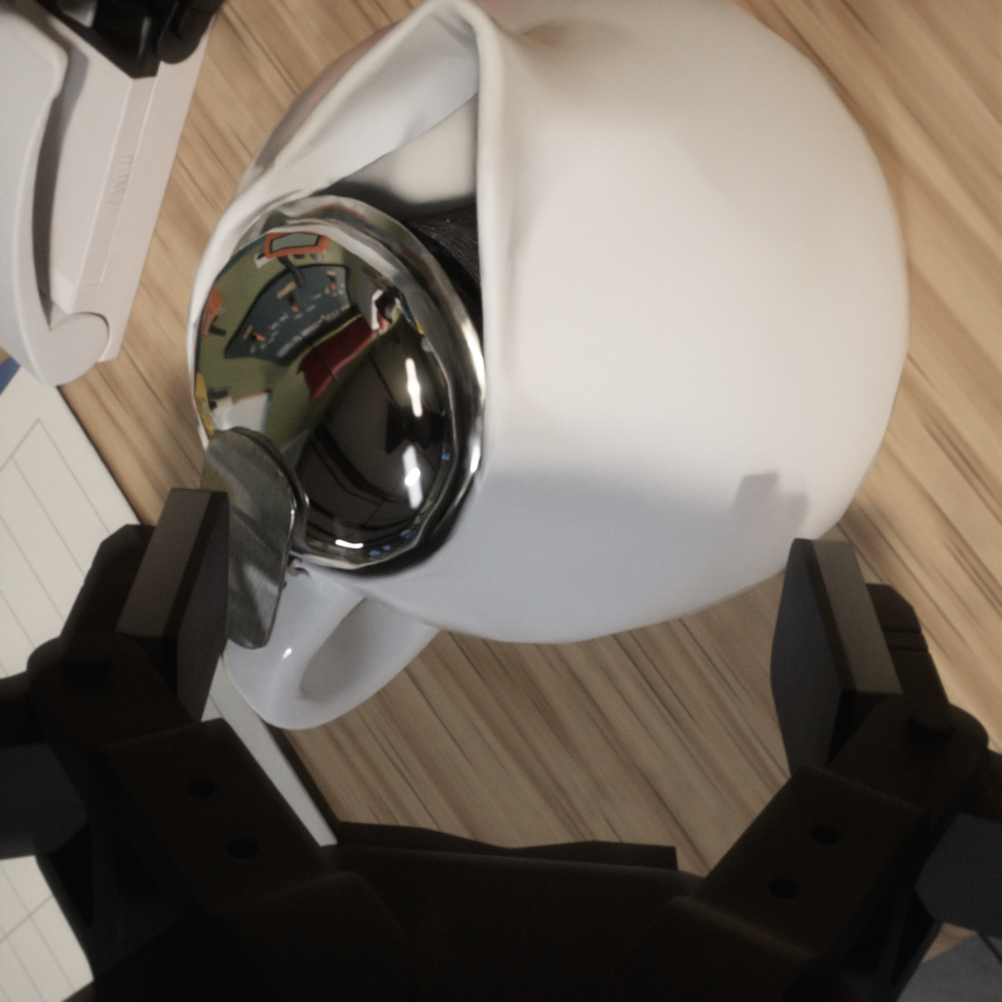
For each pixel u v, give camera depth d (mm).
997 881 178
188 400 416
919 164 288
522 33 259
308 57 364
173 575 196
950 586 305
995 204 282
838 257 268
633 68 257
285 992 128
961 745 178
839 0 289
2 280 387
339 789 418
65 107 386
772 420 262
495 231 232
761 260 256
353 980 130
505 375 242
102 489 438
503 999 141
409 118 251
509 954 146
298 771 426
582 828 373
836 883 149
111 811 157
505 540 256
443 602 271
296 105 278
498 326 238
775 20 297
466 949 146
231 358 260
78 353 415
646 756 357
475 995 142
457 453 248
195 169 394
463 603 271
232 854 147
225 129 385
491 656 376
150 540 203
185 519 208
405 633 335
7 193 369
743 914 144
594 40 258
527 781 379
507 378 242
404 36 231
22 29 354
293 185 259
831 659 193
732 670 338
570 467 250
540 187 242
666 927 138
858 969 164
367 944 133
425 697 392
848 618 200
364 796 413
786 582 222
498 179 230
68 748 166
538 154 239
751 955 136
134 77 370
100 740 166
